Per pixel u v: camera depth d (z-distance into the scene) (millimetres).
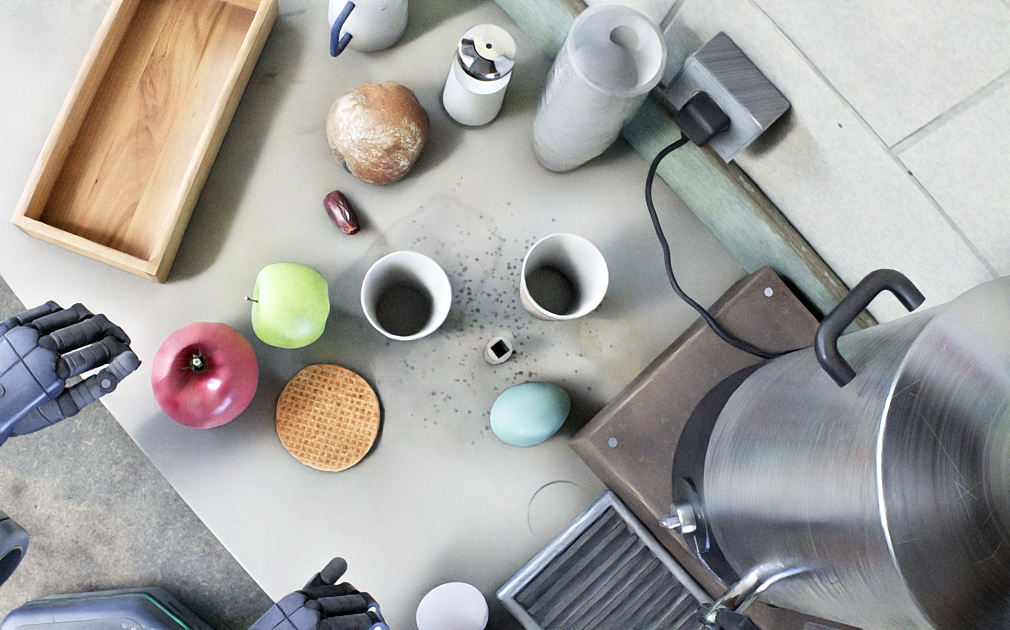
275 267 922
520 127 1050
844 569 599
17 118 975
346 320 987
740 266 1056
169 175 976
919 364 544
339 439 958
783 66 785
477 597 924
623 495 954
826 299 958
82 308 760
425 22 1058
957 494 525
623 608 967
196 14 1011
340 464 954
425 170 1027
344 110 971
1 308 1794
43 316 749
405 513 960
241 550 931
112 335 763
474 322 1005
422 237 1013
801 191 893
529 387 951
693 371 939
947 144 691
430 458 973
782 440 678
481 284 1013
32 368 704
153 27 1002
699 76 818
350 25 995
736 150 855
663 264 1044
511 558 966
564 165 1010
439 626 908
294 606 764
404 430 975
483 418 988
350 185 1013
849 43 702
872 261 877
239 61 965
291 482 950
